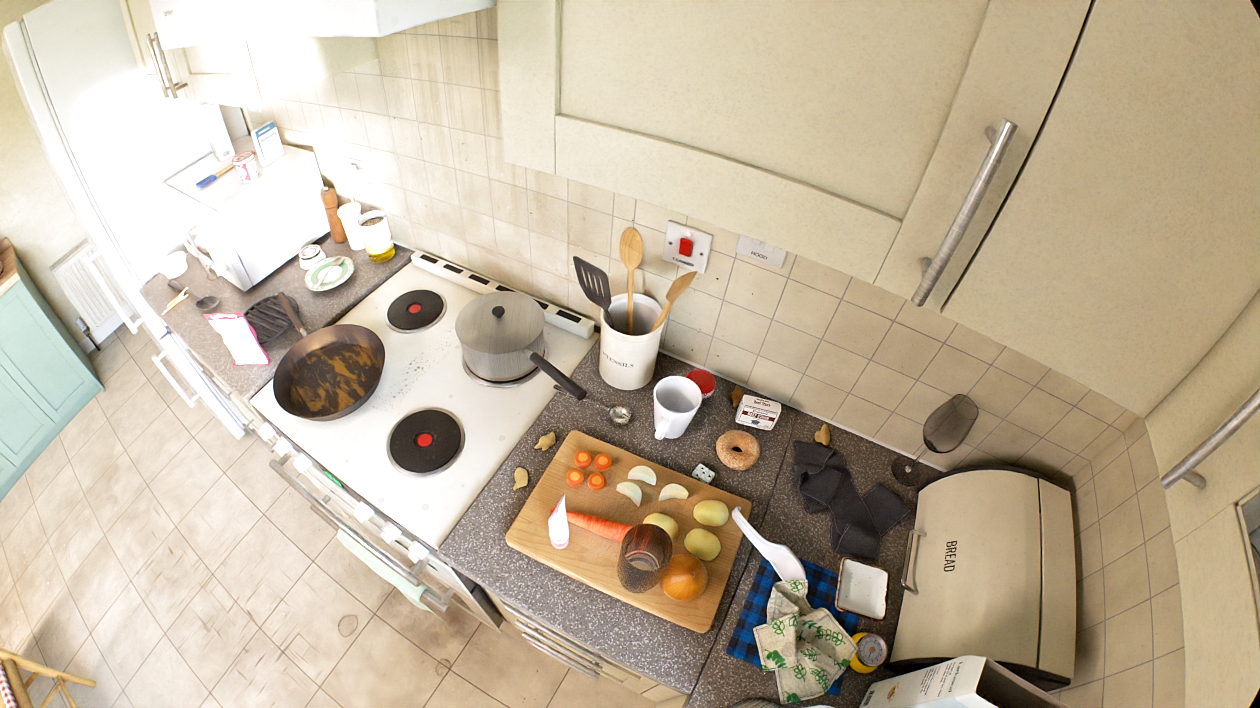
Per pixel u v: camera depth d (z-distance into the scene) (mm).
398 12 316
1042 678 453
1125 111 209
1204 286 228
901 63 291
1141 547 467
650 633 681
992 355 692
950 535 697
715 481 872
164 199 1069
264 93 692
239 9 353
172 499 1548
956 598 604
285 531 1561
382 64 891
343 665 1277
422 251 1273
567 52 412
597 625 686
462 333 956
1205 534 198
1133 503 525
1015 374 687
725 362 1015
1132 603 434
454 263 1238
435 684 1287
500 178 967
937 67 279
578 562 733
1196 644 161
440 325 1112
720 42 348
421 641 1376
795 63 332
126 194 997
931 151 322
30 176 1333
